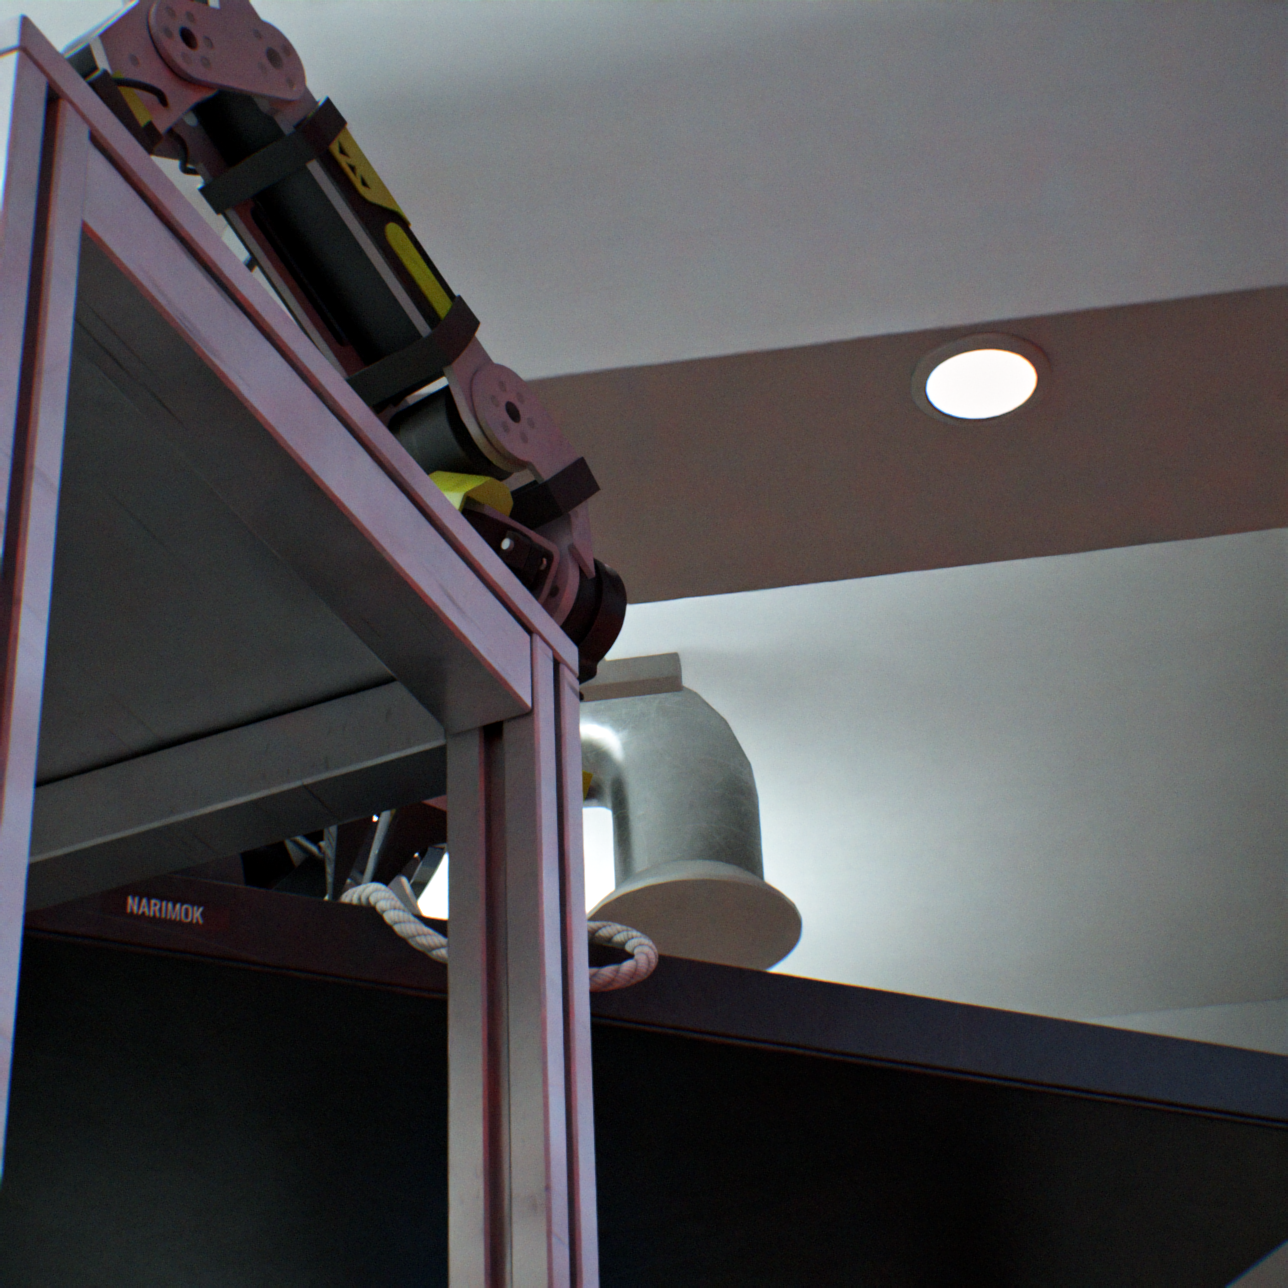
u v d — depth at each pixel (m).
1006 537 3.639
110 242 1.022
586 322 3.413
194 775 1.303
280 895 1.495
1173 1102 1.624
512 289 3.455
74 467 1.170
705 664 5.151
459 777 1.241
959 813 5.549
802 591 4.999
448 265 3.489
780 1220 1.706
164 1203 1.660
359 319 1.643
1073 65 3.523
